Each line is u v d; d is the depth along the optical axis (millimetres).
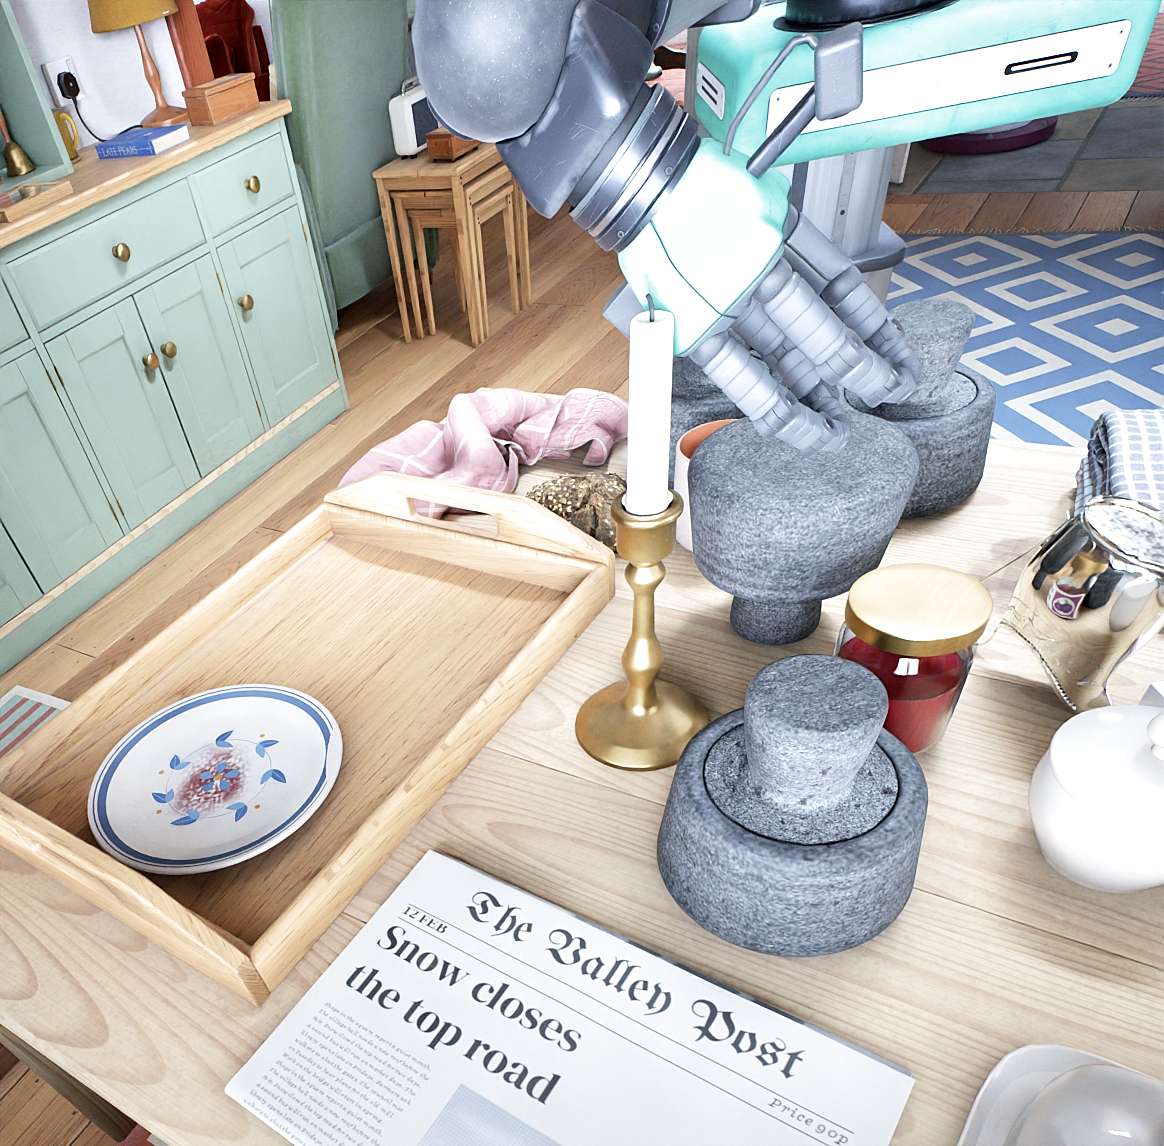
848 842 415
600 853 532
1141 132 3312
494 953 489
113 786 618
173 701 693
